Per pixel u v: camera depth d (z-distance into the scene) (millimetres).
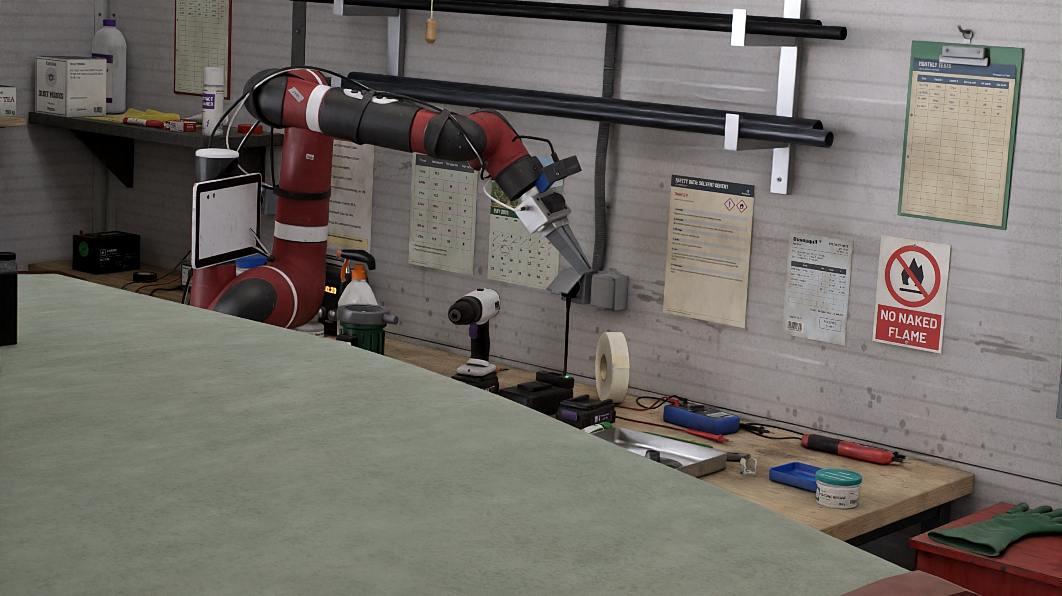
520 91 4096
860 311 3667
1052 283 3399
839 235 3681
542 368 4223
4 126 4742
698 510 1436
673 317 3967
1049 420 3430
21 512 1251
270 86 3489
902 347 3614
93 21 5091
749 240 3818
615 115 3765
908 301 3593
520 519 1356
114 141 5068
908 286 3590
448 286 4388
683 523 1403
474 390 1690
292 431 1487
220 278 3571
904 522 3420
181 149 4977
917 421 3609
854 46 3617
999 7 3412
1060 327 3398
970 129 3469
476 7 3980
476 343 3939
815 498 3301
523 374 4195
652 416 3856
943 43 3488
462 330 4373
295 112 3474
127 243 4978
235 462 1393
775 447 3650
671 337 3976
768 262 3796
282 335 1880
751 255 3822
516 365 4273
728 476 3418
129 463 1370
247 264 4427
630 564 1308
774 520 1451
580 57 4061
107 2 5115
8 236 4988
